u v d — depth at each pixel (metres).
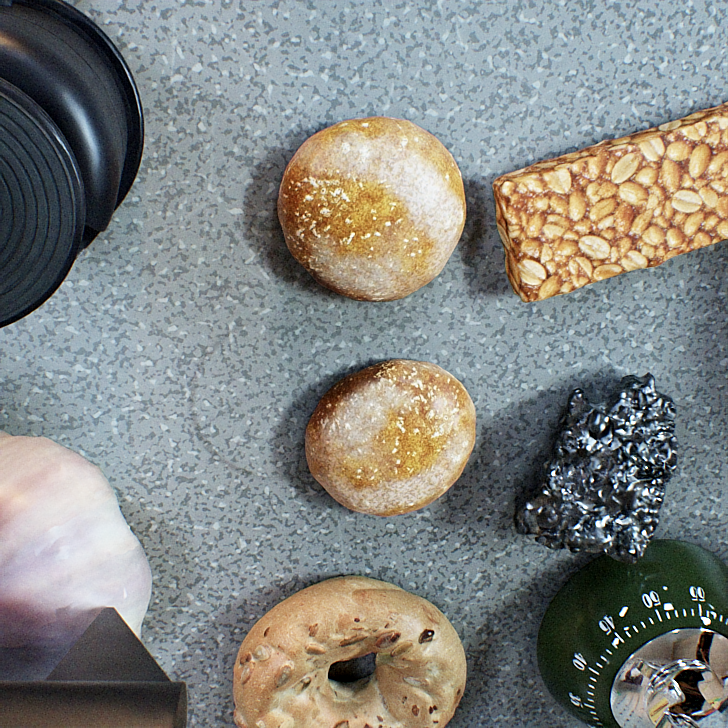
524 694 0.417
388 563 0.378
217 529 0.359
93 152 0.229
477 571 0.387
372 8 0.299
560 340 0.355
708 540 0.403
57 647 0.166
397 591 0.366
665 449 0.344
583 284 0.333
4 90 0.192
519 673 0.412
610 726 0.383
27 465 0.172
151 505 0.350
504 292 0.343
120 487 0.345
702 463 0.387
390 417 0.334
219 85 0.300
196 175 0.309
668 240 0.331
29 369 0.323
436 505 0.372
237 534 0.361
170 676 0.380
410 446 0.338
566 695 0.389
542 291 0.330
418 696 0.374
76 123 0.226
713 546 0.404
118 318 0.322
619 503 0.347
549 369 0.359
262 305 0.329
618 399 0.347
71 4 0.284
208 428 0.343
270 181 0.314
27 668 0.167
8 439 0.180
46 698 0.099
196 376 0.334
